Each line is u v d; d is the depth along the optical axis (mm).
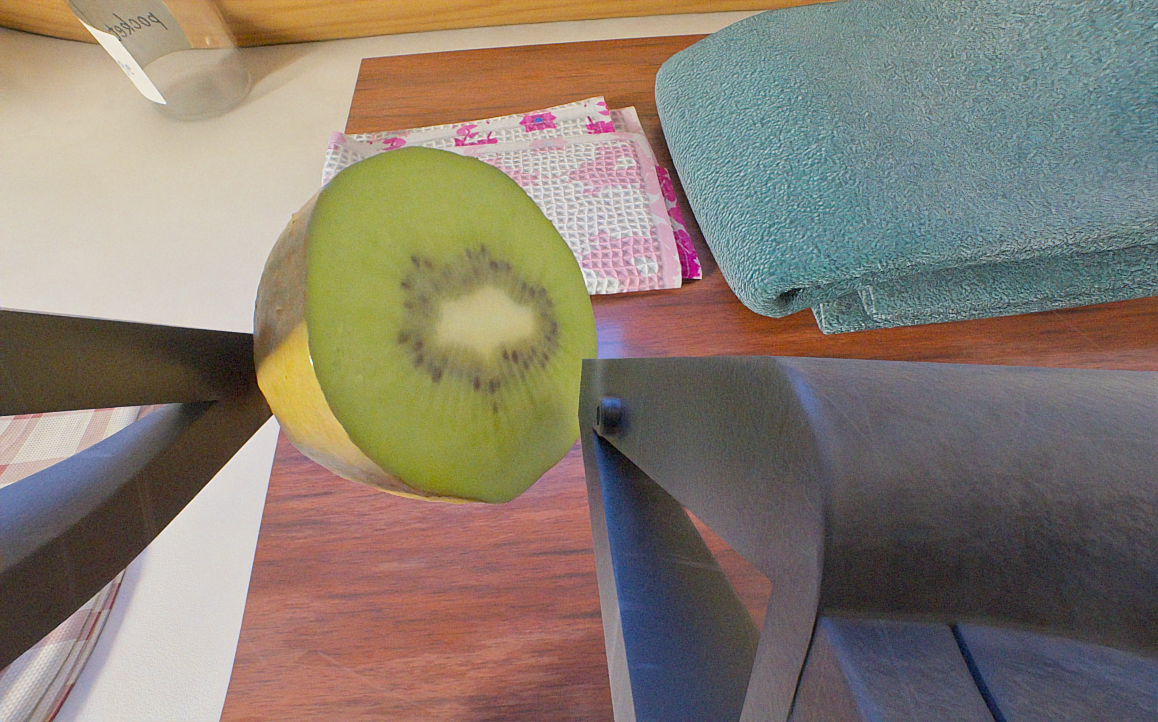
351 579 258
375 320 74
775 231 303
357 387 70
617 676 58
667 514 70
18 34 495
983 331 319
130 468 70
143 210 393
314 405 68
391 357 75
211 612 253
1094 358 308
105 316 344
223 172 411
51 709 237
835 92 341
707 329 325
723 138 353
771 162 325
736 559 258
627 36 490
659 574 62
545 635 244
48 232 382
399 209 81
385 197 79
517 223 101
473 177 95
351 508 275
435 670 238
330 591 255
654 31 493
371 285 74
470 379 85
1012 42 358
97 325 62
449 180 90
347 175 75
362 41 499
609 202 356
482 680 235
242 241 374
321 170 408
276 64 485
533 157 383
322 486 282
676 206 370
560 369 103
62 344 59
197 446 79
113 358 64
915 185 298
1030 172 304
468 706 230
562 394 102
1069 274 308
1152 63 324
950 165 309
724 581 62
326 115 443
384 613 250
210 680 239
